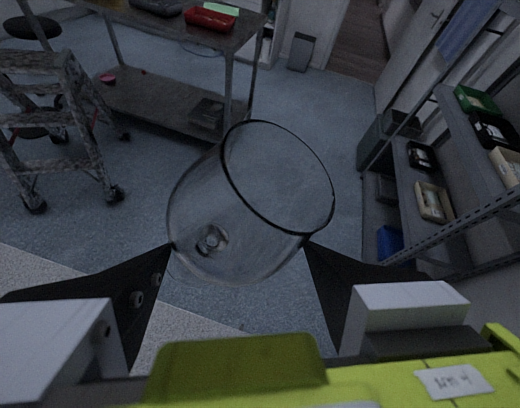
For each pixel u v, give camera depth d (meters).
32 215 1.338
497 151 0.875
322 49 3.135
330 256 0.112
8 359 0.053
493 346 0.079
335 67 3.498
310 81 3.054
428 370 0.064
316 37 3.049
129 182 1.592
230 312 1.210
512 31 1.262
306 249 0.137
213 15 1.318
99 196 1.487
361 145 2.188
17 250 0.414
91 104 2.015
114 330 0.074
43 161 1.243
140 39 2.934
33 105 1.380
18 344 0.056
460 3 1.986
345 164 2.124
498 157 0.863
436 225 1.178
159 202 1.538
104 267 1.236
